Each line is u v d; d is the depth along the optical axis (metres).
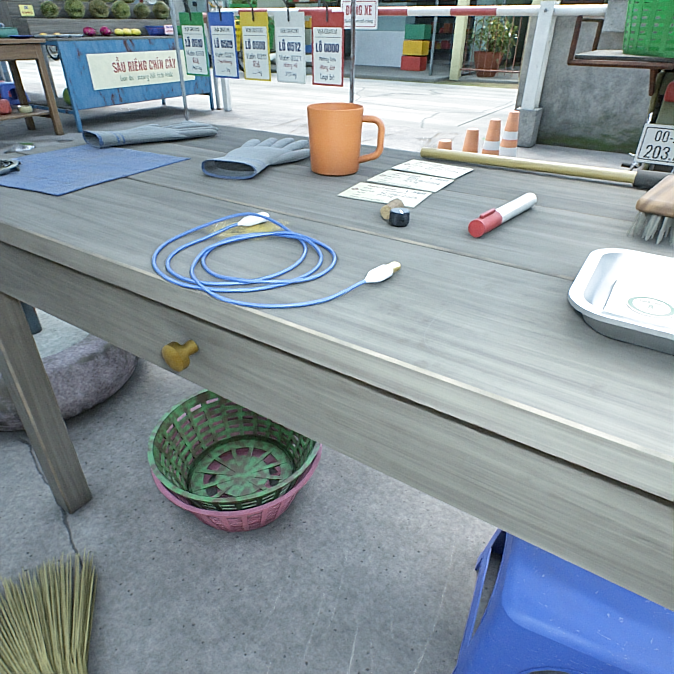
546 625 0.632
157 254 0.489
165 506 1.110
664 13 1.675
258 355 0.461
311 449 1.054
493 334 0.366
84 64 4.659
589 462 0.290
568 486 0.338
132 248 0.501
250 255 0.488
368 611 0.914
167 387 1.471
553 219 0.580
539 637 0.634
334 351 0.365
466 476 0.385
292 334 0.382
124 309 0.557
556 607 0.651
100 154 0.845
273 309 0.396
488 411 0.313
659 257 0.423
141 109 6.107
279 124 5.263
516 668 0.668
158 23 5.577
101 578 0.966
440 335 0.365
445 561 1.000
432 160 0.830
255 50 0.929
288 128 5.068
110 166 0.776
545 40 3.939
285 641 0.869
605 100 4.075
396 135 4.783
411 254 0.492
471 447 0.369
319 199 0.640
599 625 0.632
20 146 4.275
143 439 1.287
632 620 0.637
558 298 0.415
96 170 0.755
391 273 0.438
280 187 0.686
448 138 4.673
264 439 1.221
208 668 0.832
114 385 1.399
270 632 0.882
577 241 0.521
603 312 0.342
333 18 0.823
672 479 0.267
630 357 0.342
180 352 0.486
